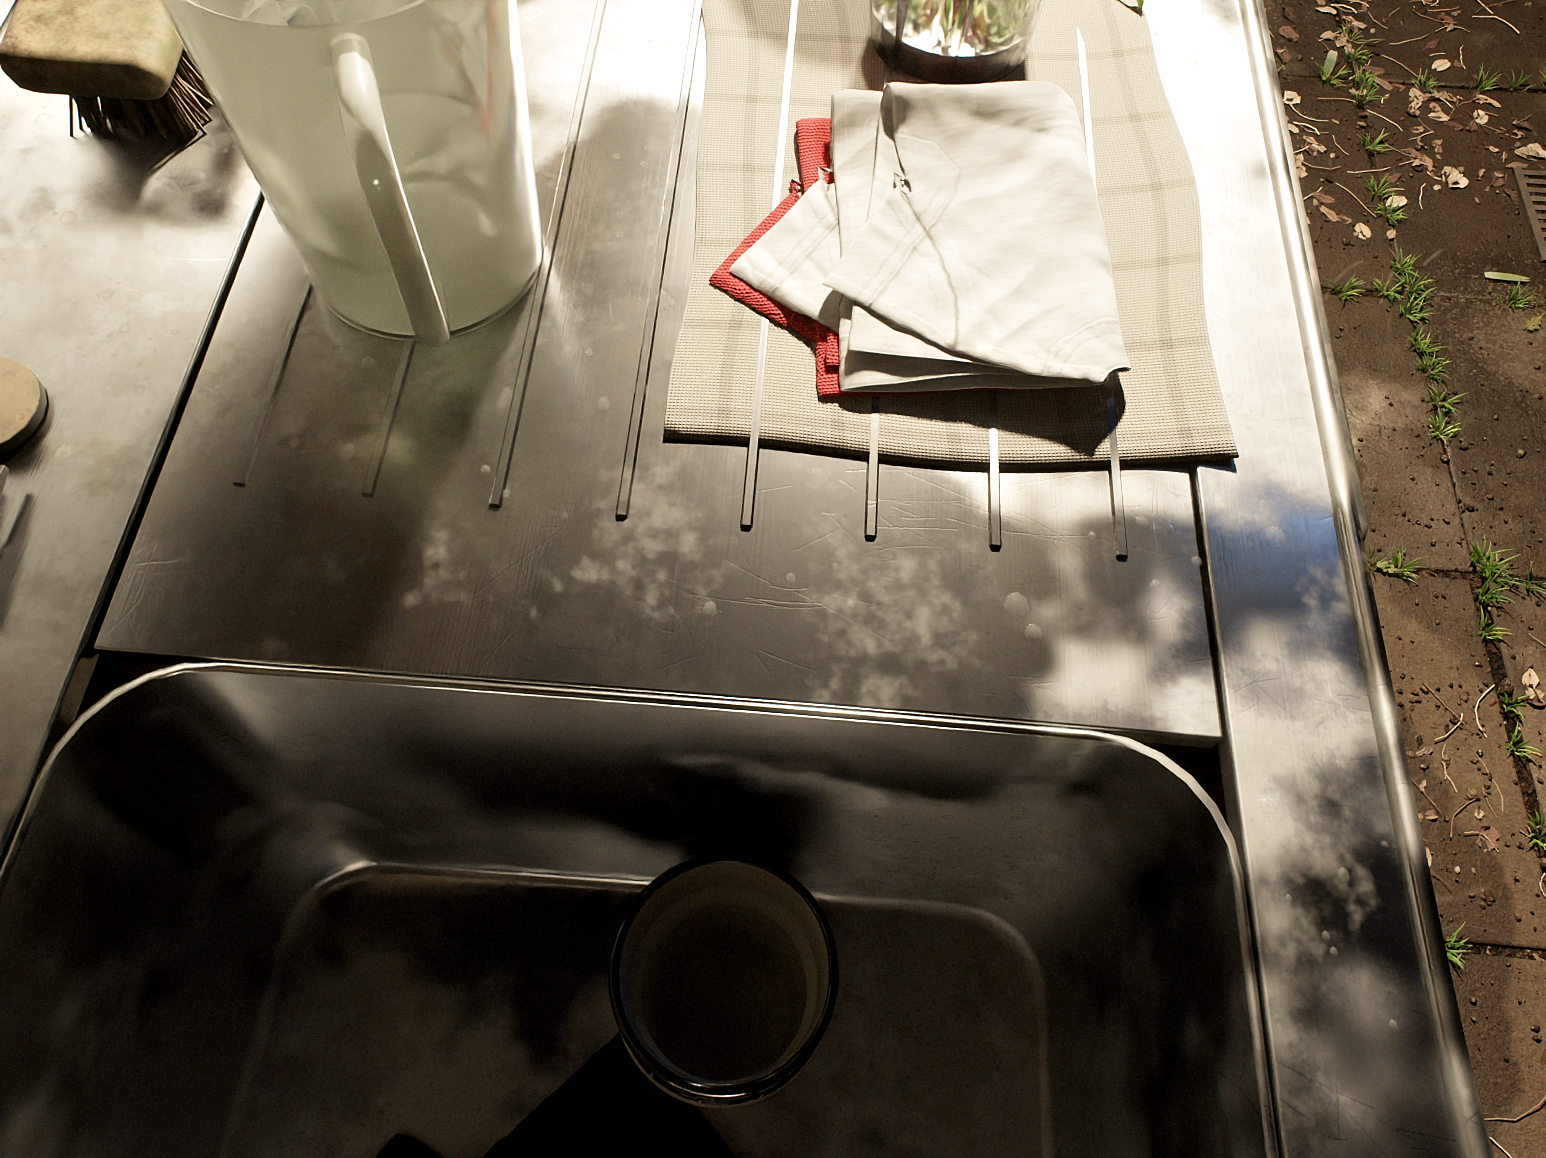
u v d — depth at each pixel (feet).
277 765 1.503
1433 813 4.300
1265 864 1.233
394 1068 1.692
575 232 1.626
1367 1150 1.107
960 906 1.824
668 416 1.478
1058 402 1.515
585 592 1.358
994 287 1.532
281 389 1.476
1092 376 1.465
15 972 1.193
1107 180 1.714
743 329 1.551
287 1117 1.656
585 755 1.424
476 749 1.428
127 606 1.324
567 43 1.810
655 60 1.801
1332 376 1.863
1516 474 5.060
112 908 1.344
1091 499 1.451
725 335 1.545
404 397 1.479
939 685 1.321
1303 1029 1.156
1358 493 1.757
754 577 1.377
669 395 1.494
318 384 1.482
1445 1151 1.110
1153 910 1.413
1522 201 5.851
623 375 1.512
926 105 1.655
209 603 1.331
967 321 1.502
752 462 1.450
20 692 1.264
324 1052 1.698
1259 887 1.221
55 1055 1.263
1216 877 1.261
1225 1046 1.203
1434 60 6.349
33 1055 1.230
